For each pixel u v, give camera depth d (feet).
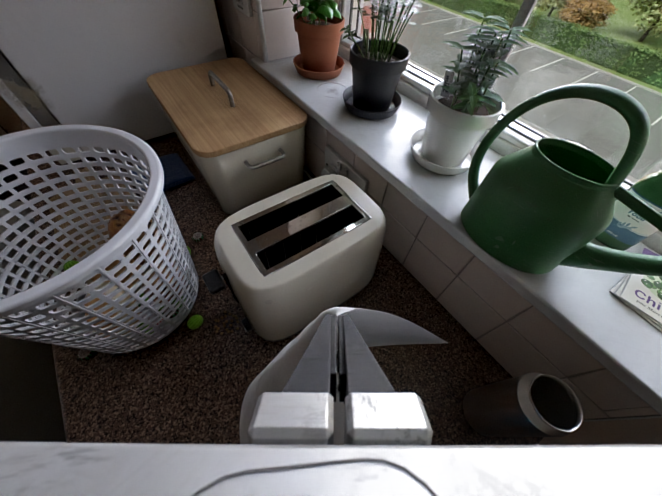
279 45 2.180
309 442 0.188
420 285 1.855
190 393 1.412
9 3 1.598
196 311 1.666
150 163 1.082
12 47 1.716
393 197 1.669
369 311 0.533
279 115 1.858
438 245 1.538
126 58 2.072
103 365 1.465
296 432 0.189
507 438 1.371
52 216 1.373
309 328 0.495
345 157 1.898
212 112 1.835
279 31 2.109
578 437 1.378
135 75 2.174
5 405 2.623
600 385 1.123
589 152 0.944
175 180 2.260
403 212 1.657
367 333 0.916
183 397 1.399
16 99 1.881
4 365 2.597
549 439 1.560
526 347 1.356
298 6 2.070
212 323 1.629
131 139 1.165
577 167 1.013
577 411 0.981
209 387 1.432
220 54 2.420
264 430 0.189
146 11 1.961
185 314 1.540
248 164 1.769
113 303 1.022
